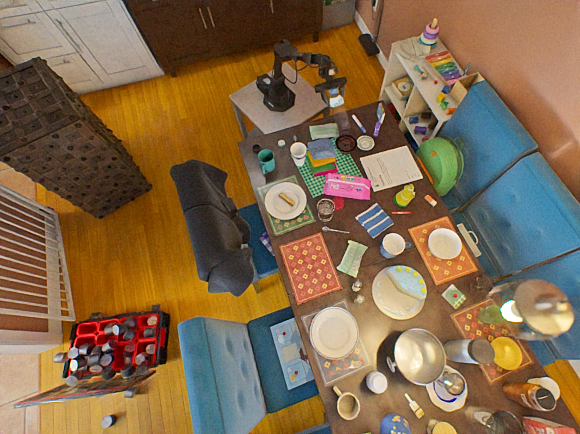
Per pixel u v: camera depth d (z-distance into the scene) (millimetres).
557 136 1599
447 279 1441
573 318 1426
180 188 1322
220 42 2737
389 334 1348
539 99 1627
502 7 1664
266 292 2149
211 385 1054
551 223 1374
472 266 1467
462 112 1690
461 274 1451
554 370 1990
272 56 3040
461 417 1234
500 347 1327
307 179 1645
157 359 1884
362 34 3021
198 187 1325
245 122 2723
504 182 1551
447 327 1363
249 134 2405
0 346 1661
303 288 1415
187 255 2246
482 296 1418
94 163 1973
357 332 1325
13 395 1902
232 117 2743
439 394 1258
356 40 3142
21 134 1673
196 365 1069
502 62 1762
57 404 1884
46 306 1846
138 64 2676
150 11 2355
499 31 1722
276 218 1549
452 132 1799
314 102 2028
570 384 1961
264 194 1601
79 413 1867
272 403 1487
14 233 1853
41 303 1974
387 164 1689
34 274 1860
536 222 1436
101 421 1809
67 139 1764
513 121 1499
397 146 1736
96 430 1835
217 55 2830
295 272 1443
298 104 2019
